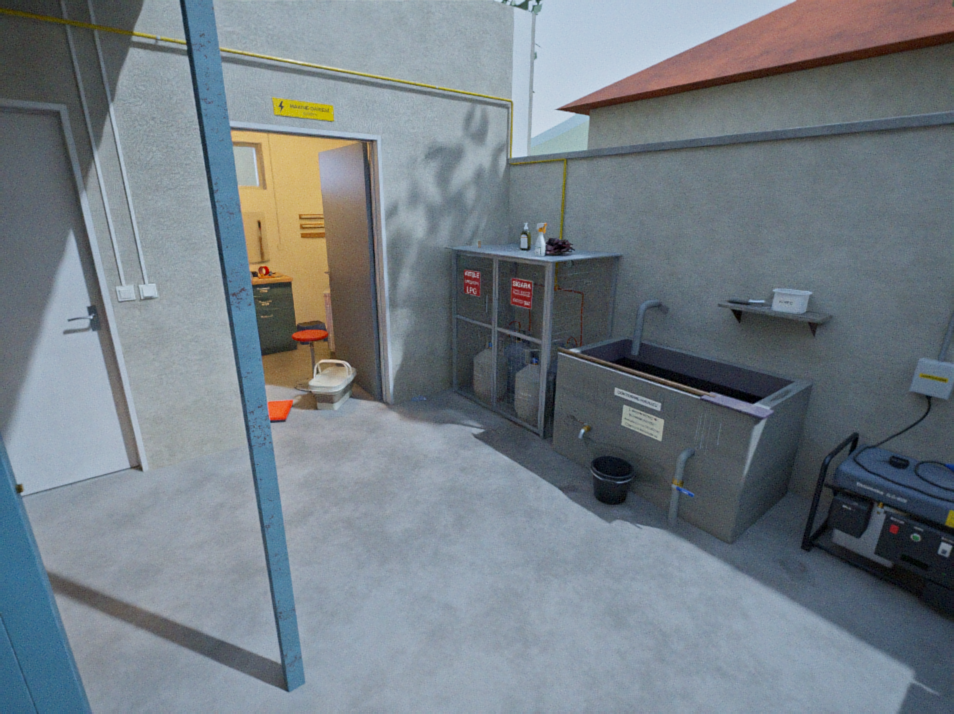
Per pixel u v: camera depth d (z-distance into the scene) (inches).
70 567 88.50
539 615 78.73
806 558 91.80
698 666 70.17
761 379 109.74
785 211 103.62
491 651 72.34
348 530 98.94
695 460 97.88
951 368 85.31
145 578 86.01
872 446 92.84
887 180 89.58
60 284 104.52
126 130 101.82
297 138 216.90
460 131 151.80
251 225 213.15
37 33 90.48
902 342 92.11
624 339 136.26
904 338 91.77
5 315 100.32
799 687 67.19
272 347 214.14
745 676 68.72
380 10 127.83
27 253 100.09
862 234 93.94
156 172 106.72
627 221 134.62
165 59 102.94
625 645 73.45
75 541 95.29
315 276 237.34
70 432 112.03
